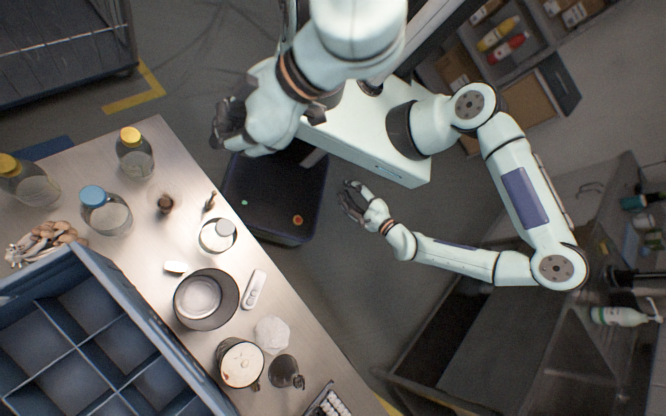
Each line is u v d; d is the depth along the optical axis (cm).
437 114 74.4
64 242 51.8
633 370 148.2
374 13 25.4
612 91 205.7
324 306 173.7
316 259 177.5
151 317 47.1
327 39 26.9
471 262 72.6
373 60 28.8
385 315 192.4
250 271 72.2
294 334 74.1
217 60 173.7
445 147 81.1
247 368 55.2
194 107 161.7
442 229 234.2
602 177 211.1
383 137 81.5
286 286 75.7
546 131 245.9
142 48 155.3
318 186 158.1
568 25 184.6
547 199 62.9
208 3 178.6
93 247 58.9
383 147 80.7
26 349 50.8
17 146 123.7
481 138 69.4
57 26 124.2
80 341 48.9
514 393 110.4
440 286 220.6
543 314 133.5
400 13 25.5
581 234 163.5
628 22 183.5
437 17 60.8
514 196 65.4
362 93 81.1
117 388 48.2
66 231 54.6
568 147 241.8
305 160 147.7
